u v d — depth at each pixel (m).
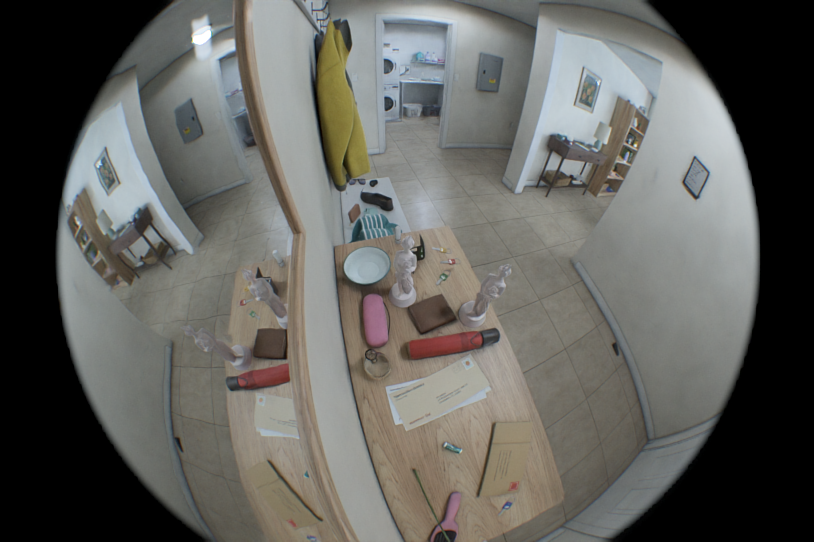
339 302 0.636
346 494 0.160
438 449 0.380
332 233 0.815
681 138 0.380
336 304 0.600
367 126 2.642
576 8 0.460
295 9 0.238
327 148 0.805
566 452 0.748
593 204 2.520
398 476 0.330
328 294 0.523
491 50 1.968
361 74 2.035
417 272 0.713
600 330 1.311
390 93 3.667
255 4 0.081
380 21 1.482
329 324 0.455
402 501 0.280
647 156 0.739
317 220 0.557
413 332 0.584
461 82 2.369
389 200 1.372
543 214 2.228
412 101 4.566
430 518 0.240
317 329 0.354
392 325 0.596
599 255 1.424
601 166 2.382
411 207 2.186
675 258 0.671
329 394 0.299
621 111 1.580
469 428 0.413
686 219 0.536
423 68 3.897
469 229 2.005
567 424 0.888
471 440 0.391
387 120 4.149
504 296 1.555
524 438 0.367
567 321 1.394
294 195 0.364
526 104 1.741
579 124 1.911
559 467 0.683
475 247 1.863
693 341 0.423
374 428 0.414
